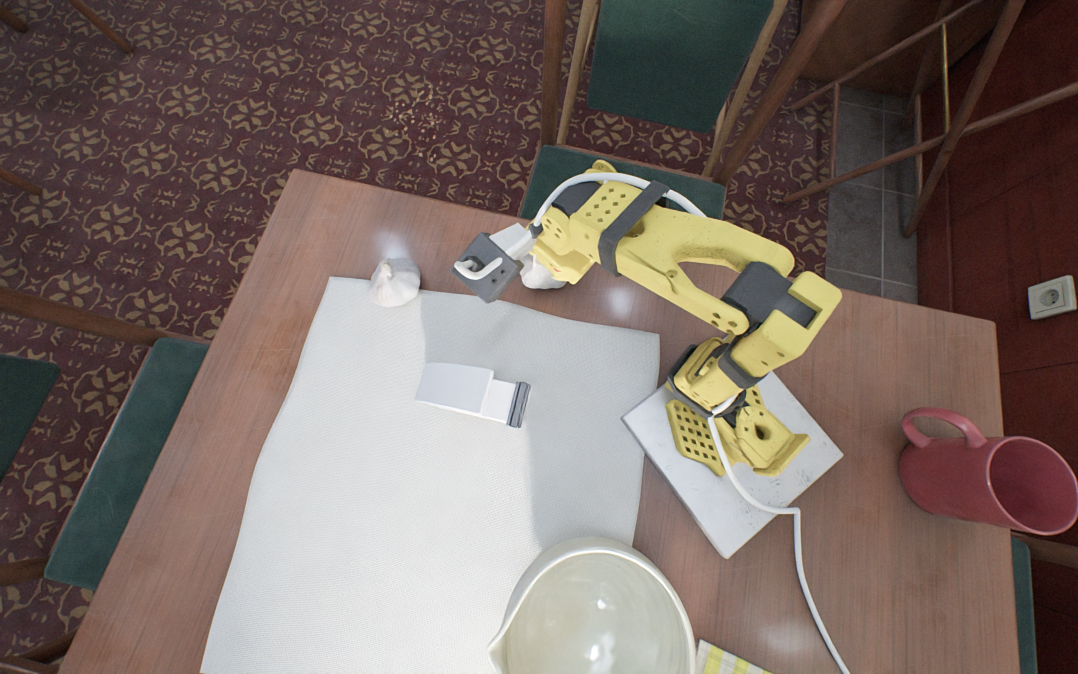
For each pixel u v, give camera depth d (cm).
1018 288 105.0
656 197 28.0
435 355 49.0
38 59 150.2
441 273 51.8
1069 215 97.4
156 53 152.3
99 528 67.6
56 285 127.5
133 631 40.8
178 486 44.5
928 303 129.0
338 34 156.9
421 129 146.3
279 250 52.1
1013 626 42.9
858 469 46.7
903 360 50.3
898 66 145.0
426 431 46.6
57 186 136.7
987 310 111.5
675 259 28.3
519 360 49.1
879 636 42.3
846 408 48.6
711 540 43.3
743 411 39.1
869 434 47.8
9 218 133.2
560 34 69.8
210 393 47.2
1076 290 92.8
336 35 156.7
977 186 122.8
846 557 44.3
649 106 77.3
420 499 44.7
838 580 43.6
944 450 42.6
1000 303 108.6
